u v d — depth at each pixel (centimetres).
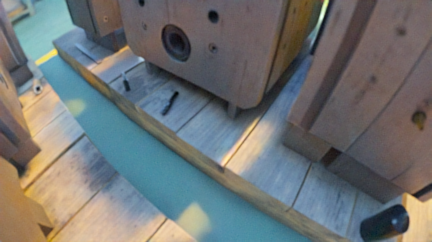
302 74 76.3
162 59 56.1
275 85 69.8
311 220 39.6
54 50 116.6
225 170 49.2
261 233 49.5
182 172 61.1
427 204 37.7
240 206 54.7
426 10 12.0
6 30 48.1
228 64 42.3
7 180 24.5
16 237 16.2
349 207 40.5
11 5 295.8
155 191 56.4
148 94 63.7
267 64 36.4
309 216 39.7
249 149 51.5
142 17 48.5
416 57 16.5
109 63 76.3
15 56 58.0
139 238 35.4
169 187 57.6
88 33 87.9
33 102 59.9
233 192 56.6
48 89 65.1
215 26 37.4
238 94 46.6
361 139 30.6
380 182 37.1
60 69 98.3
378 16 17.4
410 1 13.0
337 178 46.1
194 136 53.4
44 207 35.9
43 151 46.3
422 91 18.0
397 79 20.3
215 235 49.0
